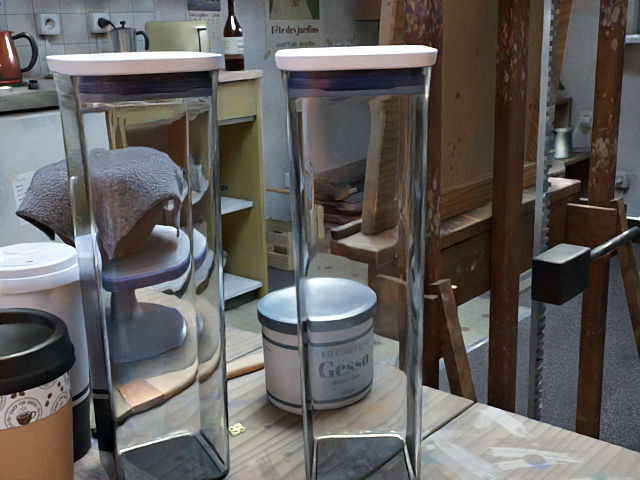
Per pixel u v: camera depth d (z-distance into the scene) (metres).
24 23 2.975
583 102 4.094
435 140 0.908
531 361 1.177
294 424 0.735
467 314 3.108
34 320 0.572
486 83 1.174
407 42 0.887
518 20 1.076
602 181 1.311
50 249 0.666
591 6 3.943
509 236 1.148
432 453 0.681
